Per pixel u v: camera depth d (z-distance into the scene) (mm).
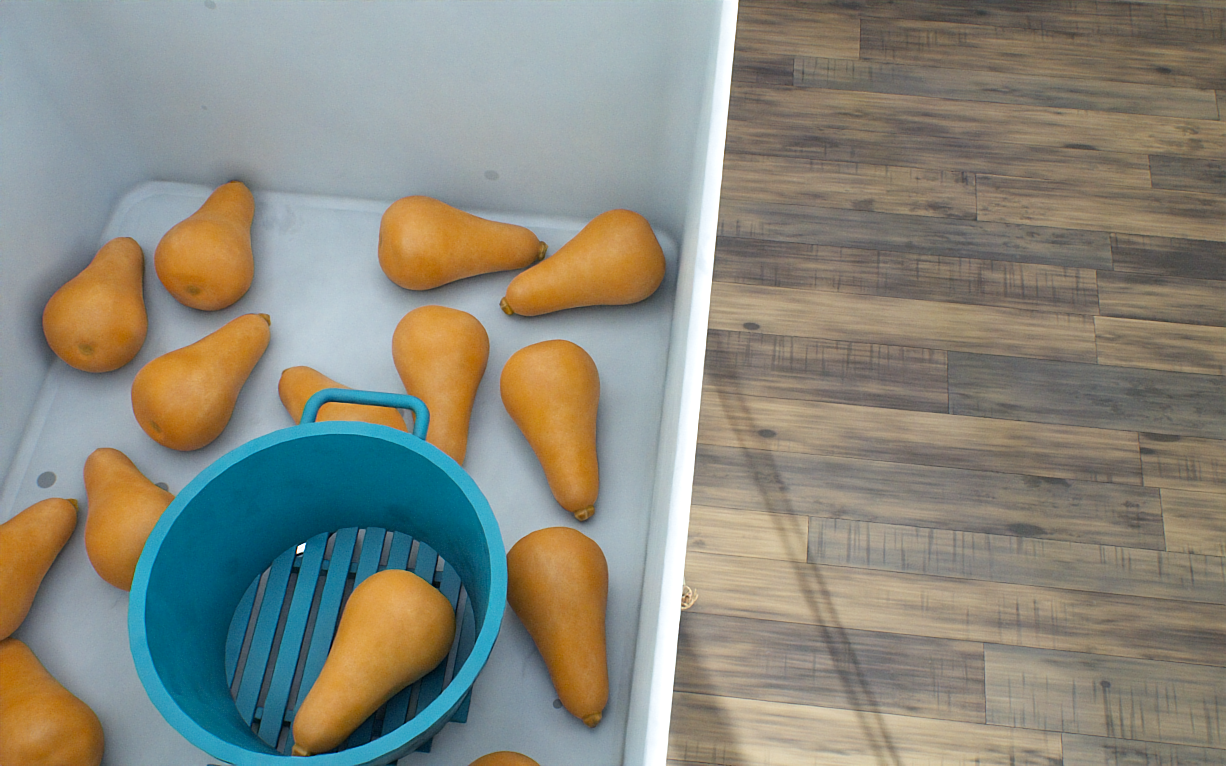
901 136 1757
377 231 989
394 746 682
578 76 869
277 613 818
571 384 853
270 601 822
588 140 918
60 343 879
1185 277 1642
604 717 802
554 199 975
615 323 947
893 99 1790
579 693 779
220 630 802
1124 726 1354
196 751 790
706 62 822
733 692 1370
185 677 738
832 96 1793
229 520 787
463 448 871
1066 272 1645
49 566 827
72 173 933
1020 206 1698
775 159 1736
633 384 922
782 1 1885
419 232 909
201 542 773
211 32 871
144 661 705
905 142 1752
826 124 1767
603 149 924
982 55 1833
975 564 1444
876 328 1601
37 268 897
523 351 863
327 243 983
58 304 874
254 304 955
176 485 880
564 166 943
